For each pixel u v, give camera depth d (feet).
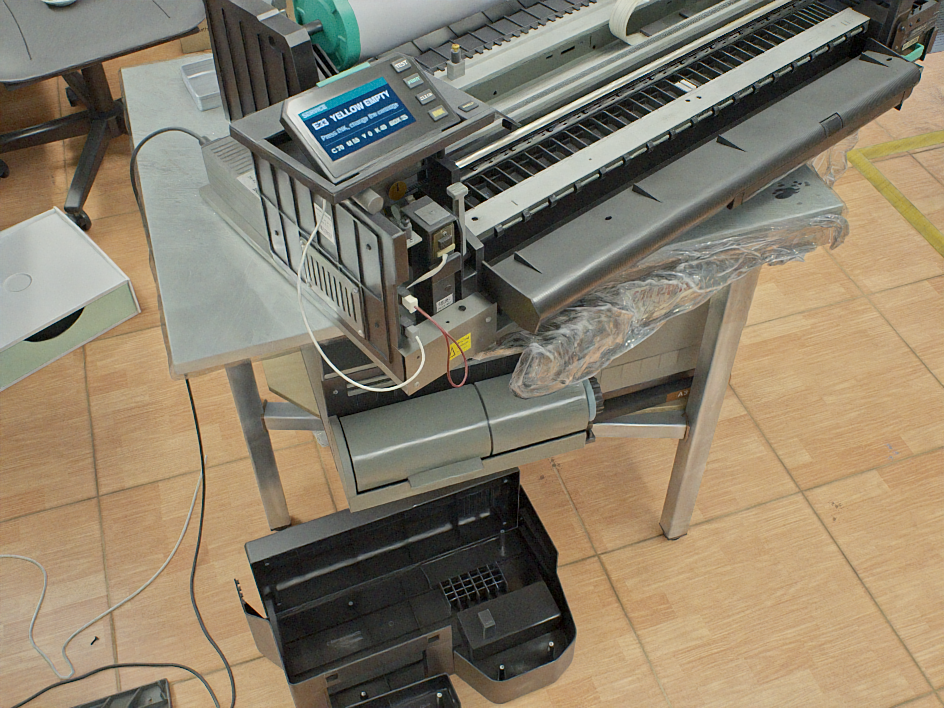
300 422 5.019
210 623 5.363
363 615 5.372
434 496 5.249
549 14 3.850
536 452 4.498
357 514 5.174
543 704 5.057
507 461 4.473
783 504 5.874
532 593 5.309
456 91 3.175
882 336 6.799
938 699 5.058
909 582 5.518
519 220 3.347
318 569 5.482
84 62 6.686
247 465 6.076
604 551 5.664
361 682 5.100
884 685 5.112
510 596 5.297
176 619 5.379
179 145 4.260
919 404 6.389
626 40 3.772
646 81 3.857
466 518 5.722
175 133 4.320
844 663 5.196
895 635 5.302
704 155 3.735
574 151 3.655
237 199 3.790
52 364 6.641
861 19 4.207
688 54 3.898
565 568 5.590
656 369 4.829
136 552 5.662
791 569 5.579
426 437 4.242
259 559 4.993
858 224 7.600
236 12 3.319
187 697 5.081
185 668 5.172
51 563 5.612
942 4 9.899
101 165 8.126
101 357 6.683
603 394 4.830
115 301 6.742
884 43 4.225
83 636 5.309
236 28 3.381
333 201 2.771
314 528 5.116
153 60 9.214
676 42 3.772
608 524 5.786
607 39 3.865
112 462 6.092
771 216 3.930
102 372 6.591
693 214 3.489
